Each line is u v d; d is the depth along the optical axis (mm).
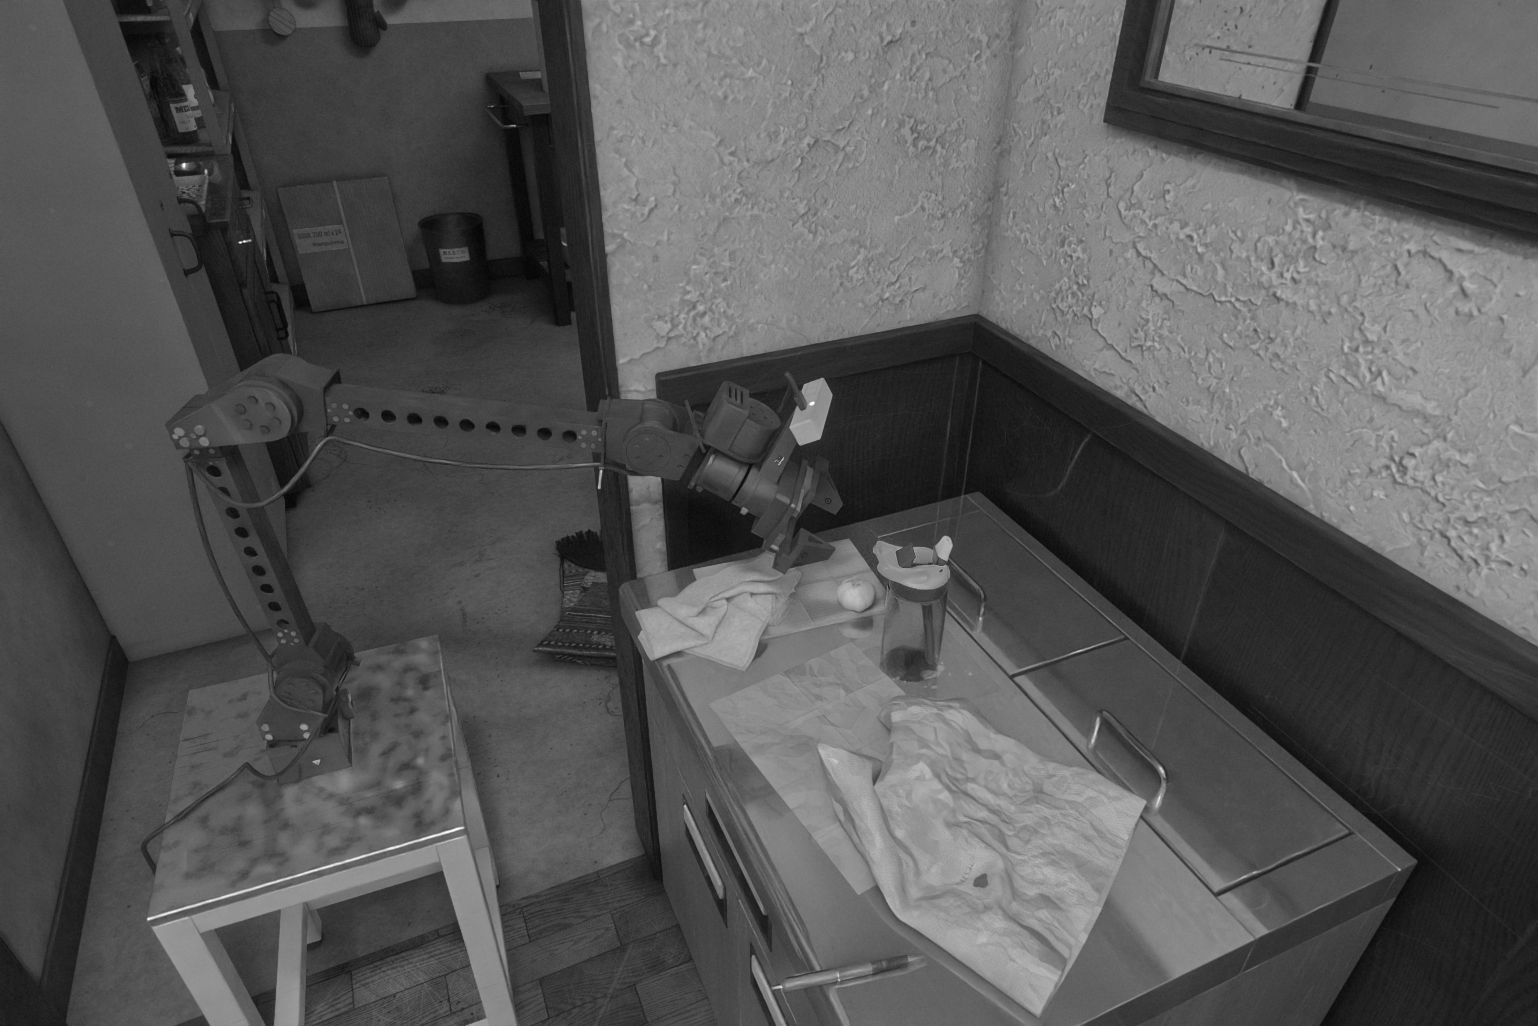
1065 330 1277
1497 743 866
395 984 1675
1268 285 979
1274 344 988
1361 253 884
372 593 2585
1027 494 1427
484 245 4318
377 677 1428
